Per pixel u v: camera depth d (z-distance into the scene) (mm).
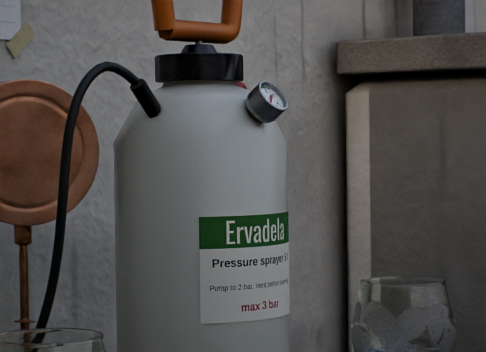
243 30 1938
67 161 1286
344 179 2133
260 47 1968
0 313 1595
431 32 2181
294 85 2031
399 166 2046
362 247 2089
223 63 1391
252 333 1362
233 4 1456
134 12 1766
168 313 1352
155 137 1355
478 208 1970
